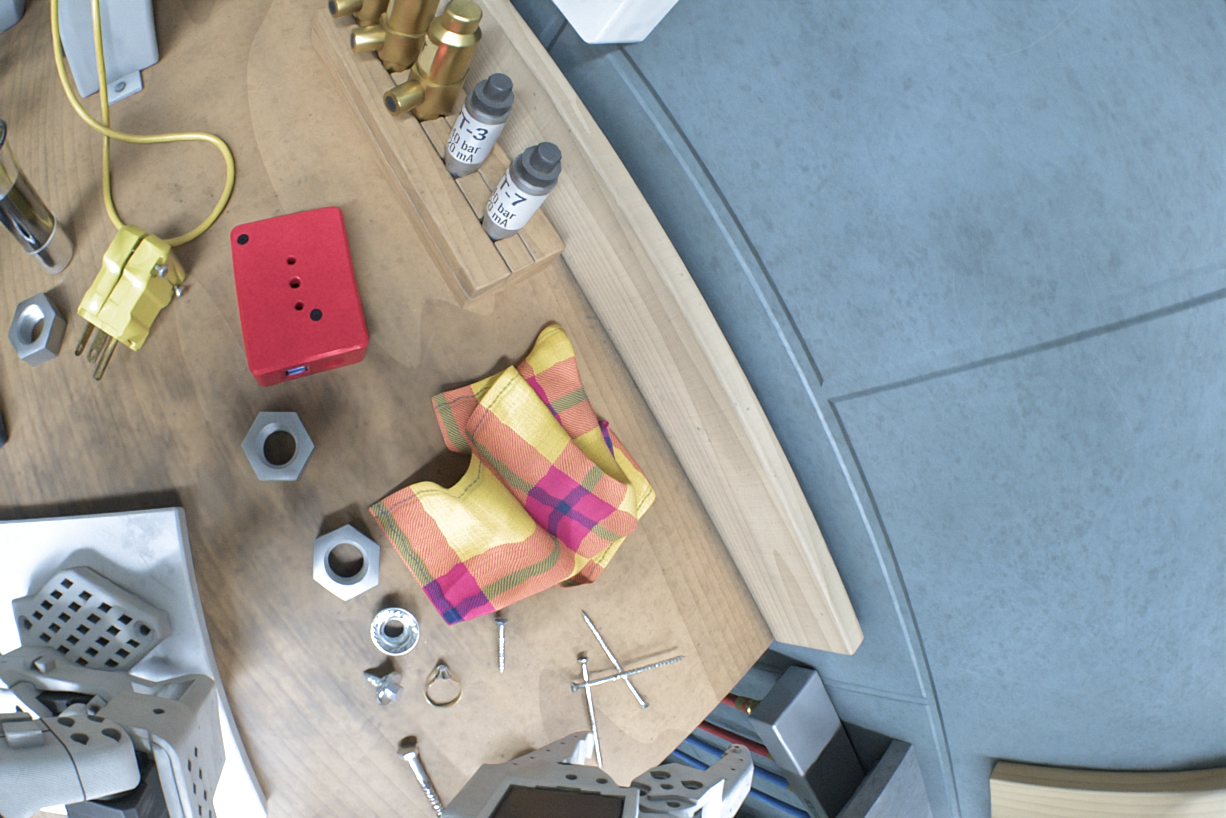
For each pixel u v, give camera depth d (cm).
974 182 13.8
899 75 13.8
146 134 18.7
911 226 16.7
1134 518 12.6
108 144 16.5
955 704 24.8
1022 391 15.7
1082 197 10.7
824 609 27.3
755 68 17.9
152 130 18.9
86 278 16.6
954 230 15.4
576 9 18.8
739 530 30.1
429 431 24.8
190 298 19.7
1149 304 10.0
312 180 23.7
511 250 25.5
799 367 24.5
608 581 27.9
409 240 26.0
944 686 25.1
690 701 28.9
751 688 45.5
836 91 16.0
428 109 22.8
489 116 20.3
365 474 22.9
